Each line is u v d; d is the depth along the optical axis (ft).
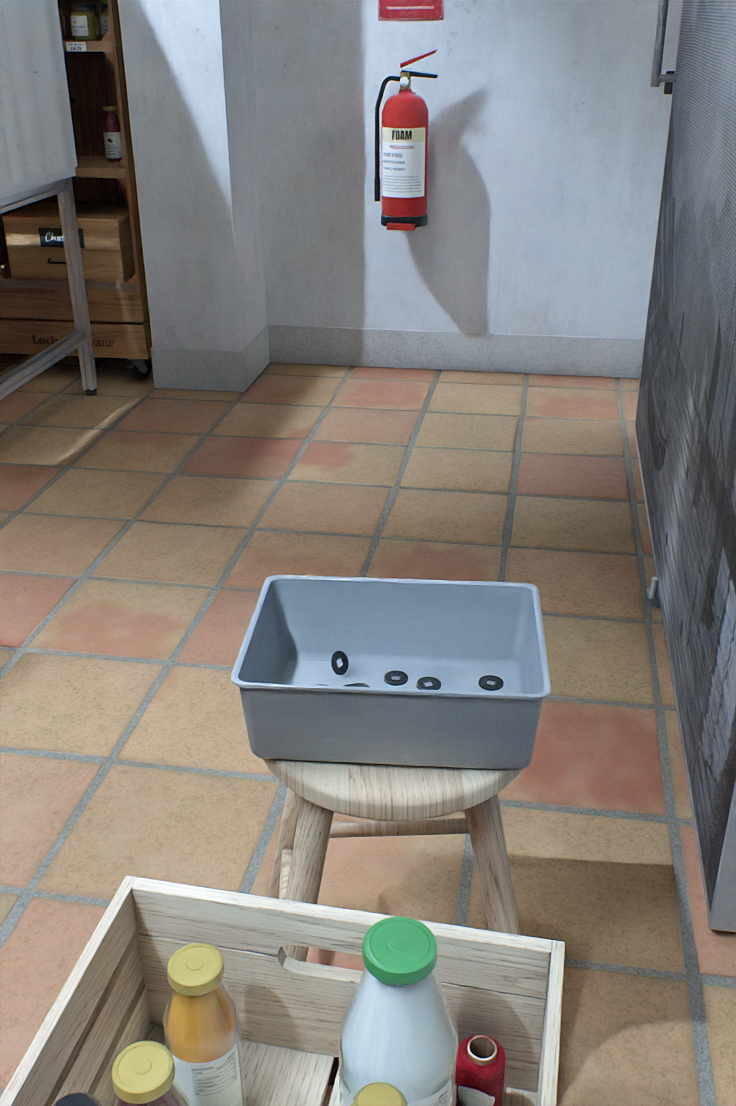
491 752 3.343
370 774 3.388
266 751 3.420
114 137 10.972
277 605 3.914
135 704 6.308
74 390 11.634
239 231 11.006
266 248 11.933
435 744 3.345
